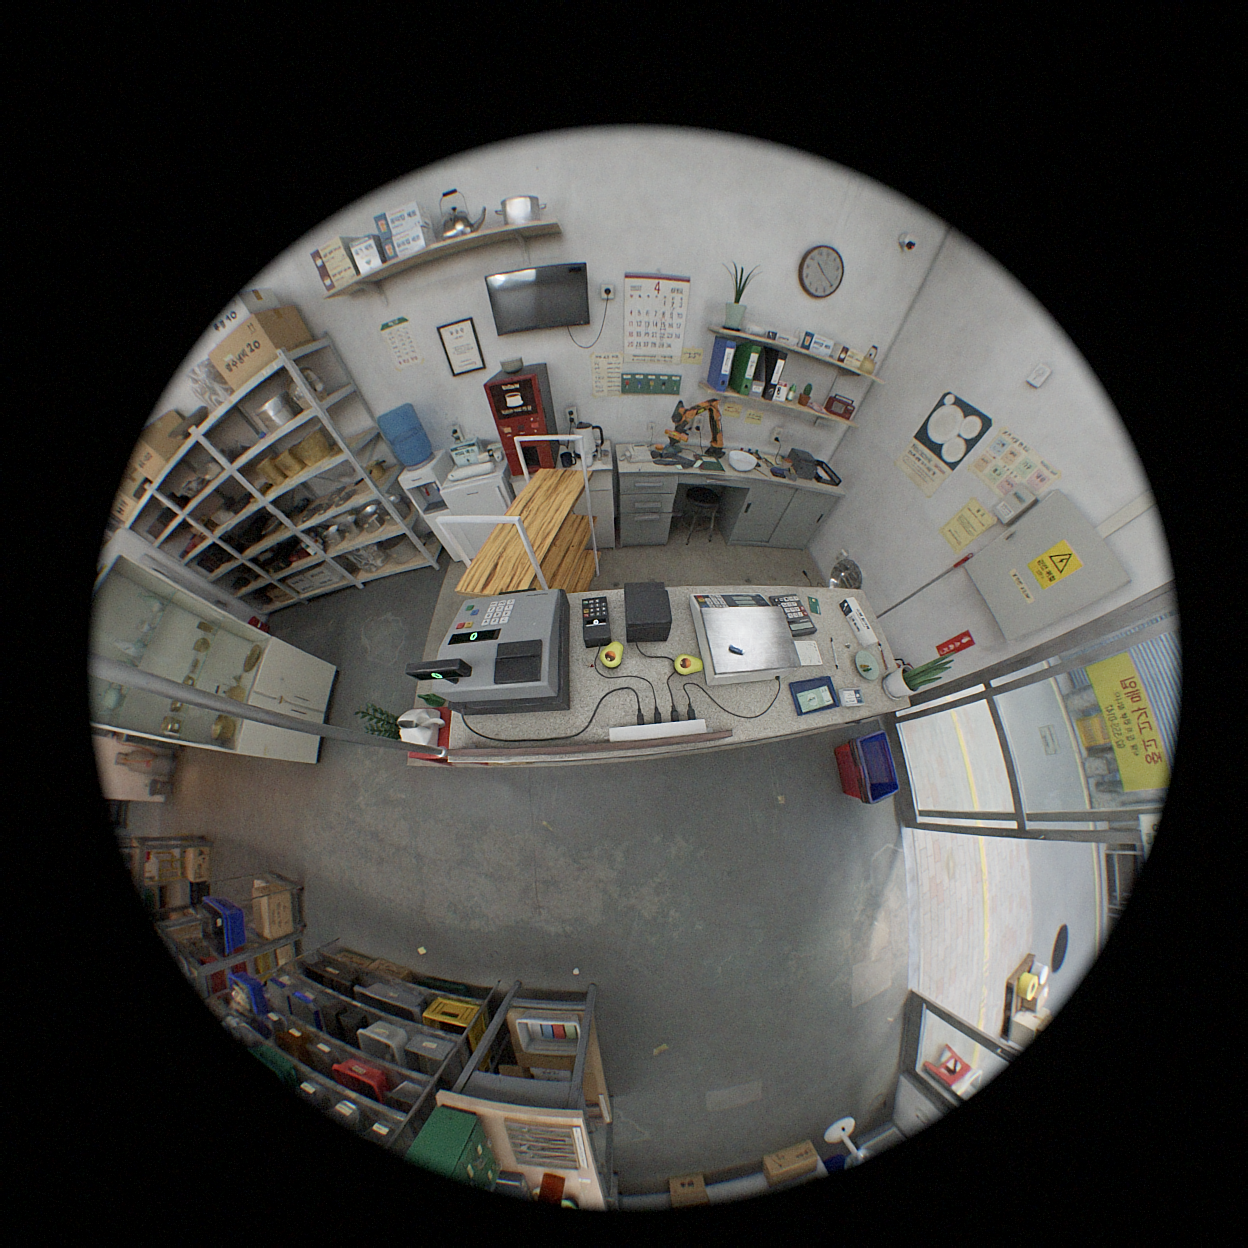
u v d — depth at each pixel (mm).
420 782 1473
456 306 670
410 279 452
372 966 834
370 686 1711
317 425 915
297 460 913
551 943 1146
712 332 981
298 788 1322
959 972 782
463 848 1338
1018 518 573
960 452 746
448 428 1350
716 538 2364
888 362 880
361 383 837
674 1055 819
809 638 912
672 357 1139
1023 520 519
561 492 1310
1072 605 385
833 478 1715
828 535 2059
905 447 1071
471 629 680
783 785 1547
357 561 1827
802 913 1211
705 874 1342
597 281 703
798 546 2312
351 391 819
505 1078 399
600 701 797
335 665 1767
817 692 824
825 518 1952
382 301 486
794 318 824
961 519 881
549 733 762
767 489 1744
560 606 809
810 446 1689
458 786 1487
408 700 1687
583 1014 839
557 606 765
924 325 531
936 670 629
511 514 1237
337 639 1871
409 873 1227
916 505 1147
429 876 1239
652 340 1037
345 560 2026
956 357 494
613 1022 932
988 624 846
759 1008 949
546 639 650
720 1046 837
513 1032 748
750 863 1362
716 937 1180
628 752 749
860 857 1330
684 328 968
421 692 1716
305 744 1298
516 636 657
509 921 1182
